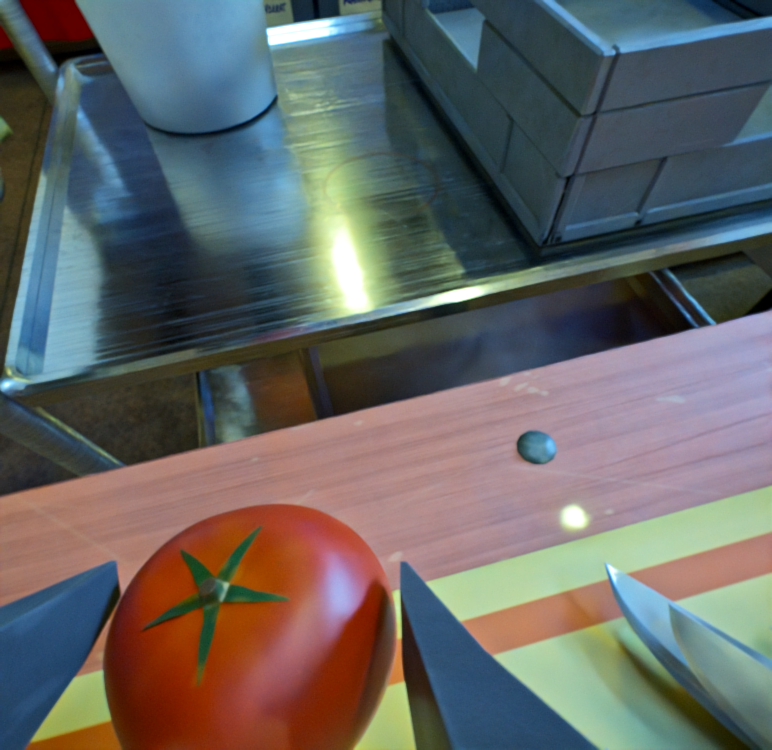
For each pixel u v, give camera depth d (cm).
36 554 19.9
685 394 22.7
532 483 20.6
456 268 29.2
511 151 29.2
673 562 18.6
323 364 61.2
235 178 35.2
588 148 23.3
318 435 22.4
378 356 61.5
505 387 23.3
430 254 29.9
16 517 20.8
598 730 15.8
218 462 21.8
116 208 33.9
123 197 34.6
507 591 18.3
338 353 62.0
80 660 10.1
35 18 186.5
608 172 25.3
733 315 118.0
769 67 21.9
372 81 42.2
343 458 21.7
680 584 18.1
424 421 22.5
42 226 31.9
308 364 59.8
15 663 8.7
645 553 18.8
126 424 108.8
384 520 20.1
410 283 28.7
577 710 16.2
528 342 61.6
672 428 21.7
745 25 20.1
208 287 29.2
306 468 21.5
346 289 28.6
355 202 33.1
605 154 23.9
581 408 22.5
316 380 59.3
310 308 27.9
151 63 33.6
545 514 19.9
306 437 22.3
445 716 6.1
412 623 8.3
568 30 21.0
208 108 36.8
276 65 44.7
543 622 17.7
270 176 35.2
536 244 30.0
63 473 102.8
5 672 8.5
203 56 33.7
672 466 20.7
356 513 20.3
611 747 15.6
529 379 23.5
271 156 36.6
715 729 15.7
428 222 31.6
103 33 33.0
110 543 20.0
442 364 60.3
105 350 26.9
